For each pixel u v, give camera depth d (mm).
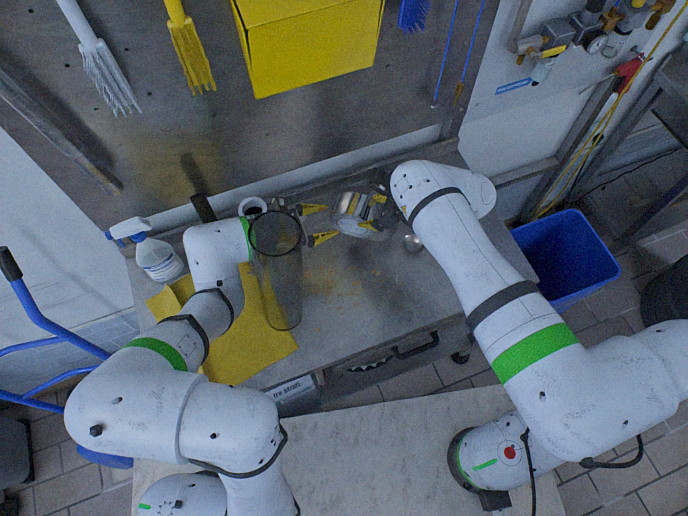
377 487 1135
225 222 1032
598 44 1101
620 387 591
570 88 1408
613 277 1646
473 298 700
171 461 623
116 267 1400
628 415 585
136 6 741
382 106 1163
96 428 595
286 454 1169
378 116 1189
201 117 980
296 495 1129
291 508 857
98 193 1055
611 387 592
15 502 1768
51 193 1062
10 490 1819
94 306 1540
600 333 2072
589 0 1061
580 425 581
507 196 2016
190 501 902
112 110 886
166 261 1188
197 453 619
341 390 1711
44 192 1052
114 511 1785
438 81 1119
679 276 1887
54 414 1943
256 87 918
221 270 1017
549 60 1166
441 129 1407
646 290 2138
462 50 1099
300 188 1329
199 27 810
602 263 1733
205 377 692
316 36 845
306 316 1215
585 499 1788
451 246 743
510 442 942
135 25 766
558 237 1919
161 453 612
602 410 581
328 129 1161
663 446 1867
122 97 791
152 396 618
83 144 927
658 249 2251
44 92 805
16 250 1177
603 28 1137
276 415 640
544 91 1371
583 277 1859
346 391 1709
